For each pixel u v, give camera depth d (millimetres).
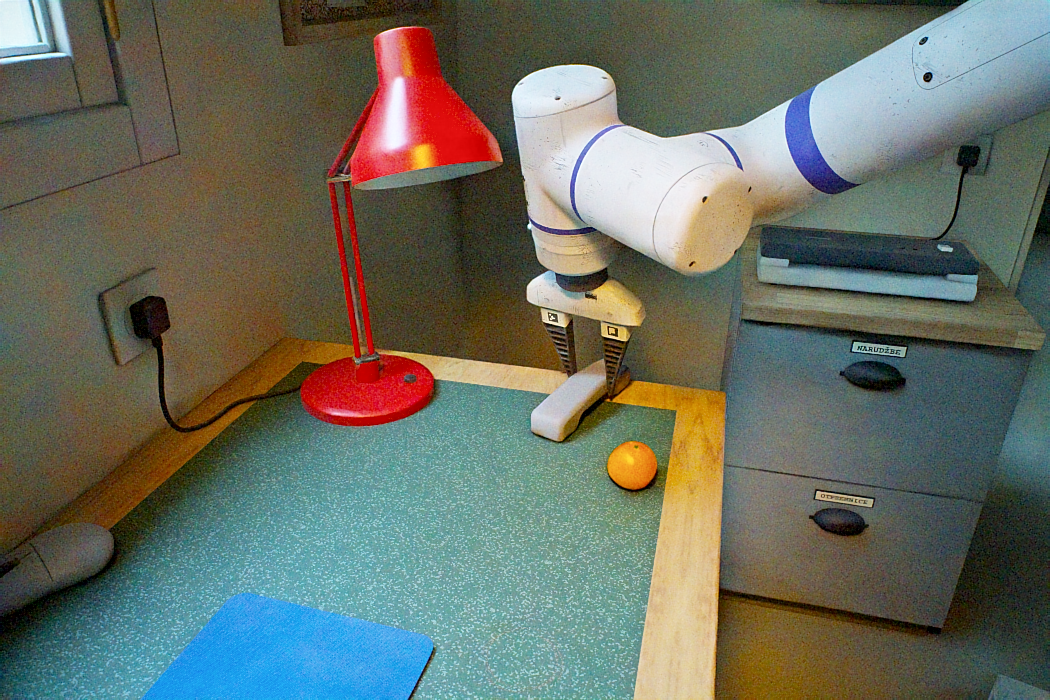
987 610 1685
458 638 632
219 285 996
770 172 705
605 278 859
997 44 533
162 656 612
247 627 635
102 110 777
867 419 1375
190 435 905
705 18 1603
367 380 978
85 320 785
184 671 595
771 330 1349
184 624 642
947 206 1641
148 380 886
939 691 1491
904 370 1321
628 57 1672
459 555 722
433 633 636
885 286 1338
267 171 1072
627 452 794
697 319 1886
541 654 618
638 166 659
